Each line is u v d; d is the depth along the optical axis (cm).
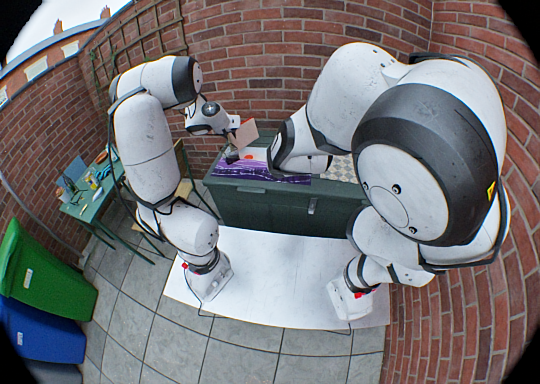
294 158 42.6
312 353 73.6
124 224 138.3
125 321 77.9
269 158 41.9
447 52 32.1
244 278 60.7
